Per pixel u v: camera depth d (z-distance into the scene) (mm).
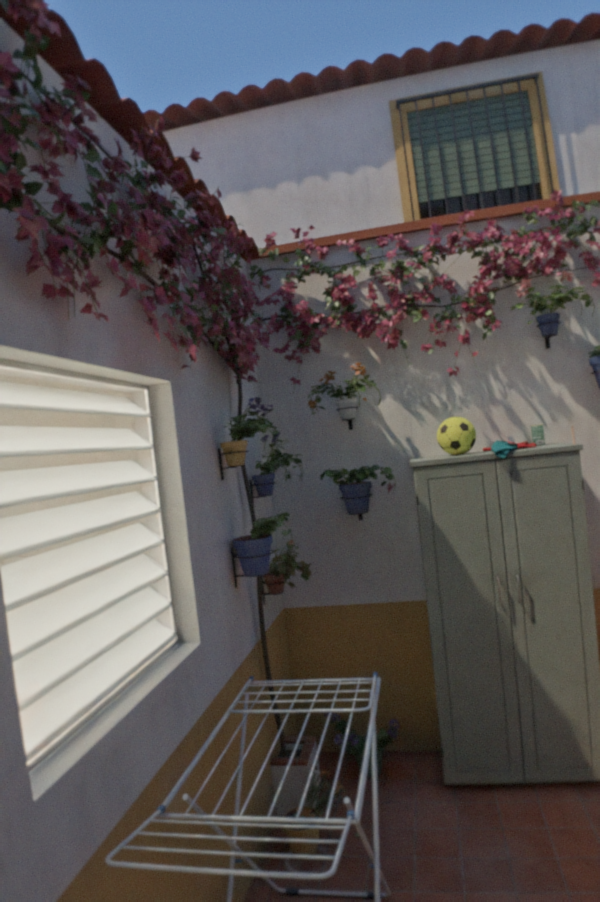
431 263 3156
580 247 3003
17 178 1210
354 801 2894
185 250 2113
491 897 2150
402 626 3311
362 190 4378
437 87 4243
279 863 2491
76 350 1566
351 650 3374
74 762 1353
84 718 1556
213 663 2280
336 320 3228
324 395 3368
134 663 1851
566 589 2731
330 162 4421
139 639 1983
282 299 3296
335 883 2332
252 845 2464
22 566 1474
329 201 4431
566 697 2742
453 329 3120
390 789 2962
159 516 2160
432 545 2854
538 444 3037
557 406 3112
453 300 3134
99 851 1394
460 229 3072
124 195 1944
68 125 1490
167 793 1779
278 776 2833
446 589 2846
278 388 3422
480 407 3194
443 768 2889
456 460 2814
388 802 2852
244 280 2979
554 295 2959
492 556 2797
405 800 2852
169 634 2127
